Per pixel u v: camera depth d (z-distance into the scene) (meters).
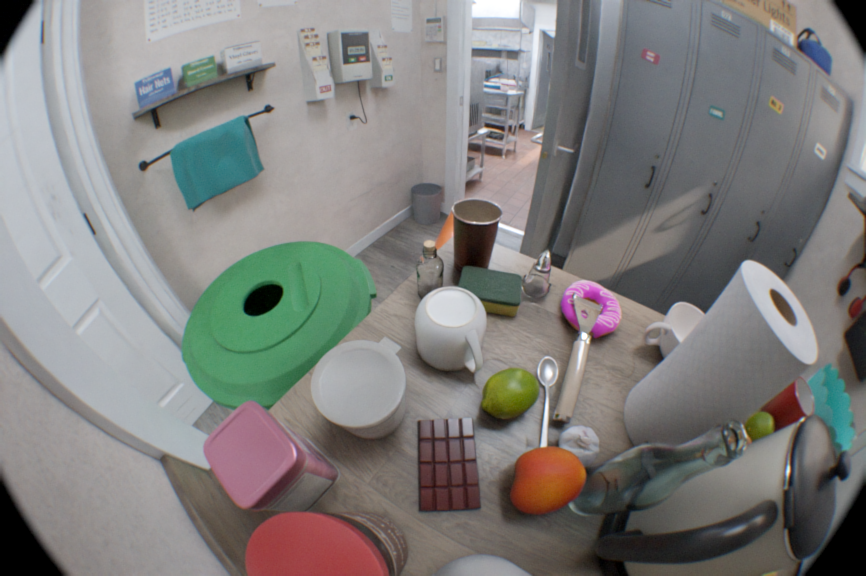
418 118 1.913
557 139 0.808
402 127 1.817
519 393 0.259
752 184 0.592
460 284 0.411
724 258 0.833
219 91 0.754
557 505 0.168
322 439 0.265
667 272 1.085
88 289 0.424
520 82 4.031
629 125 0.866
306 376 0.326
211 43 0.602
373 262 1.884
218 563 0.086
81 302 0.397
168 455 0.154
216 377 0.462
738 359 0.120
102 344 0.486
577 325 0.363
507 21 3.536
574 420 0.277
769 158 0.476
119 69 0.333
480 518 0.202
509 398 0.257
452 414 0.295
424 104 1.855
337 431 0.274
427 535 0.189
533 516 0.197
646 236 1.078
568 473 0.177
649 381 0.247
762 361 0.097
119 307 0.558
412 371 0.339
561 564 0.148
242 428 0.167
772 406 0.170
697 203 0.830
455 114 1.759
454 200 2.226
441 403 0.306
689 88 0.604
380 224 2.067
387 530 0.143
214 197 0.951
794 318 0.092
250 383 0.465
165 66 0.497
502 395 0.261
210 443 0.150
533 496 0.174
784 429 0.058
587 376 0.321
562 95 0.682
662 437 0.197
